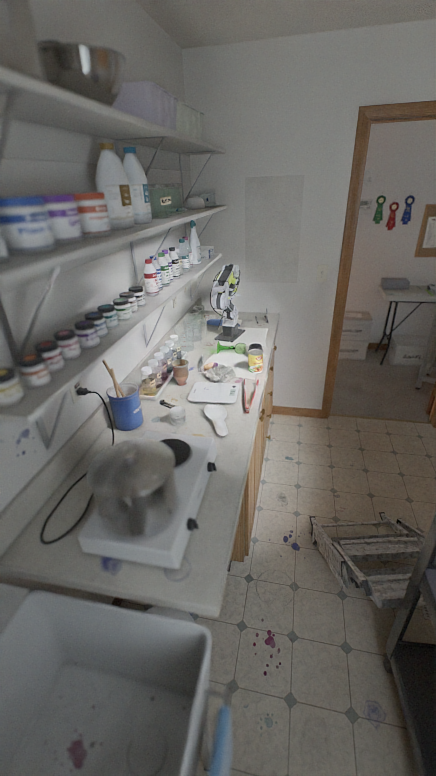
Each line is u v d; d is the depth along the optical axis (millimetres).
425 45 1802
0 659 821
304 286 2512
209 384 1697
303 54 1914
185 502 999
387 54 1847
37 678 939
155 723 913
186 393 1666
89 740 889
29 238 760
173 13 1587
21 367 844
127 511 818
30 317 1021
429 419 2902
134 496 813
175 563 883
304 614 1655
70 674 1012
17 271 642
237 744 1280
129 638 909
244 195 2307
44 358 918
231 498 1102
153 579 884
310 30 1828
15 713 868
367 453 2604
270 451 2662
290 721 1330
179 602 836
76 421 1277
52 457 1149
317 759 1240
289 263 2456
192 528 960
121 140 1357
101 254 1322
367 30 1819
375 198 3438
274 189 2255
